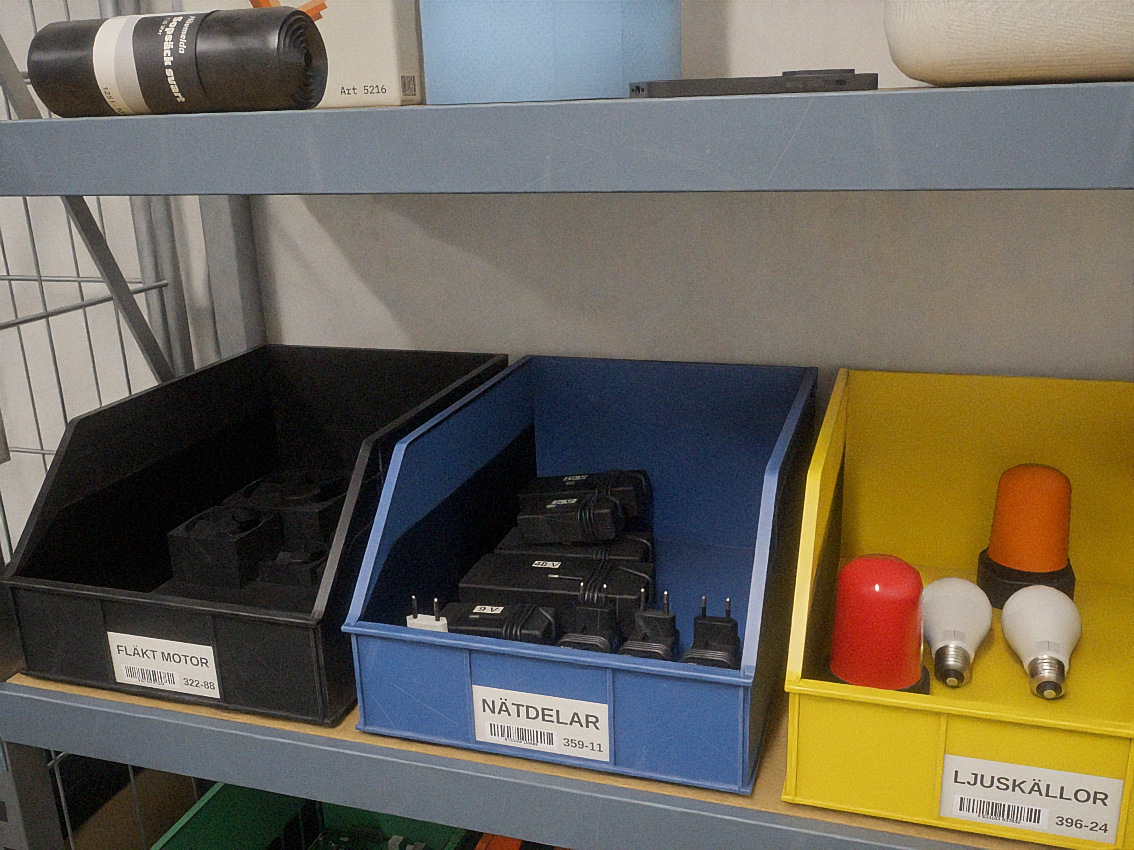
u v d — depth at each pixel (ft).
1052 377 3.204
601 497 3.273
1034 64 2.081
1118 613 3.004
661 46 2.512
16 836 3.041
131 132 2.214
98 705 2.780
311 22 2.585
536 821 2.430
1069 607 2.695
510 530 3.435
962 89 1.711
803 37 3.135
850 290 3.311
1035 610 2.693
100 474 3.107
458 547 3.059
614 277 3.535
